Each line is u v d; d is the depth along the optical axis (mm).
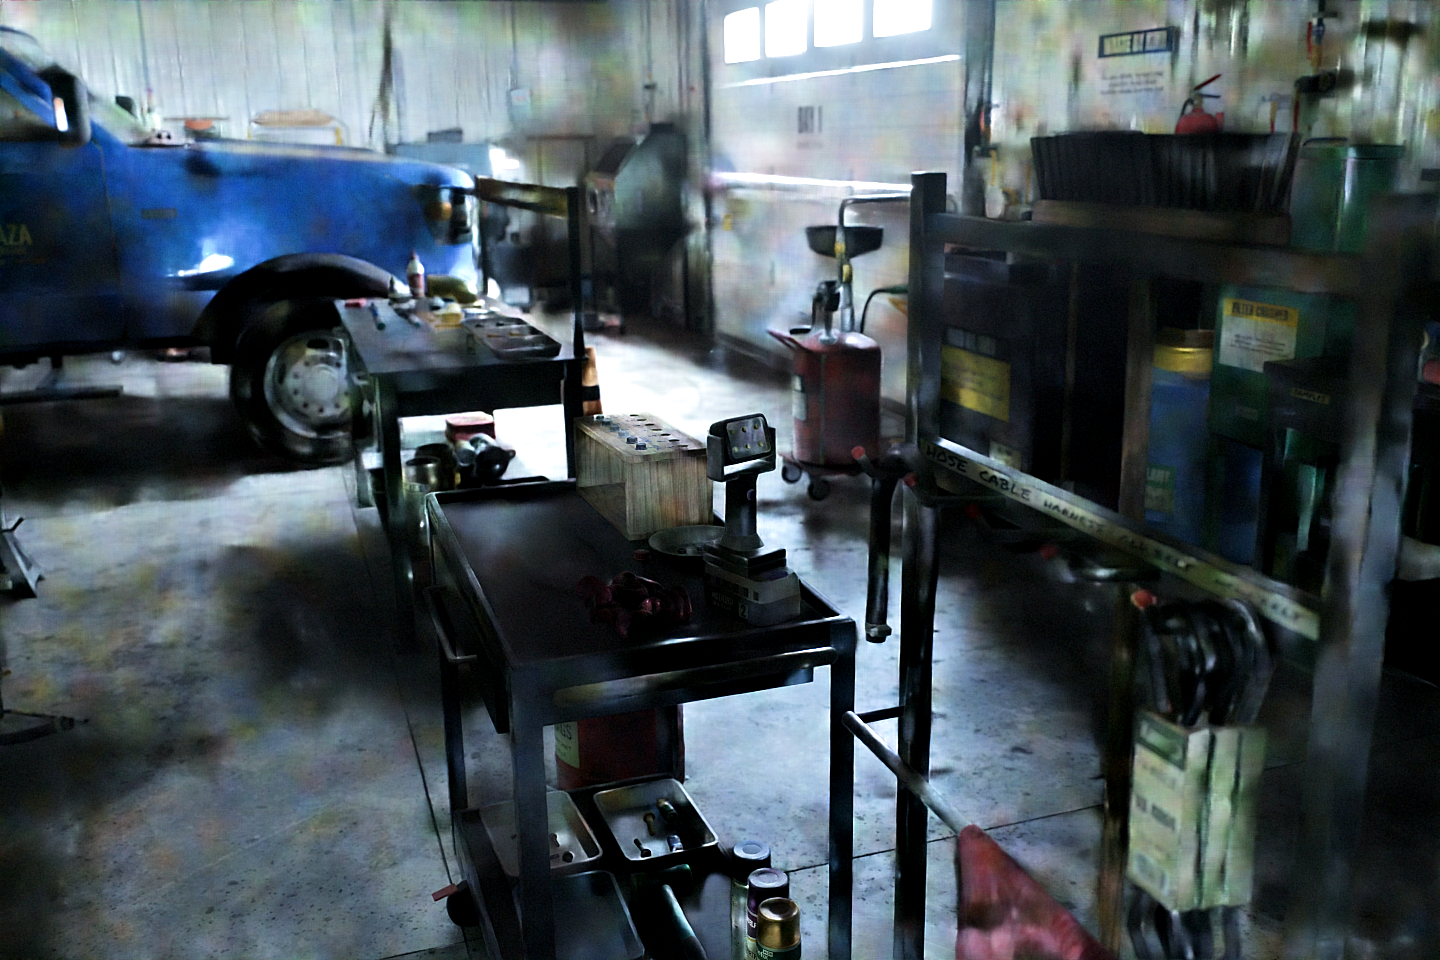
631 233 9921
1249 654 3610
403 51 11259
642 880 2212
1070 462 4576
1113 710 1301
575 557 2027
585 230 12180
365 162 5959
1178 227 1094
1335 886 968
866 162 6997
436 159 10723
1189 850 997
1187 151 1075
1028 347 4443
